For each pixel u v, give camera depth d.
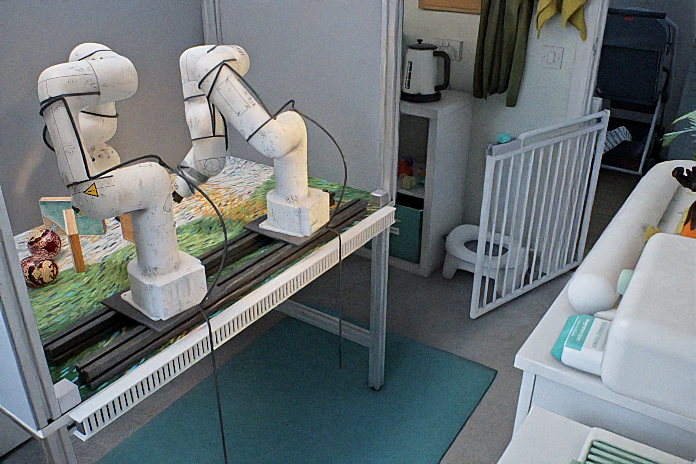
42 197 1.573
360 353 2.303
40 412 0.975
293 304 2.221
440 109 2.490
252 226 1.552
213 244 1.564
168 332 1.199
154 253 1.175
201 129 1.440
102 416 1.052
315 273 1.507
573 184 2.684
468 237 2.820
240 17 1.902
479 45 2.541
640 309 0.497
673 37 3.329
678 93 4.106
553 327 0.957
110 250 1.532
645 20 3.412
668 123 4.211
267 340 2.370
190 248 1.544
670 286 0.529
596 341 0.861
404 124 3.019
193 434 1.928
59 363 1.129
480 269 2.373
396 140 1.743
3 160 1.521
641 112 4.174
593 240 3.159
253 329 2.451
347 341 2.369
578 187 2.619
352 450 1.876
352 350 2.319
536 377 0.904
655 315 0.490
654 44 3.473
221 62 1.314
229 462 1.828
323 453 1.864
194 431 1.939
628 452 0.704
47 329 1.230
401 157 3.100
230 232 1.625
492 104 2.724
